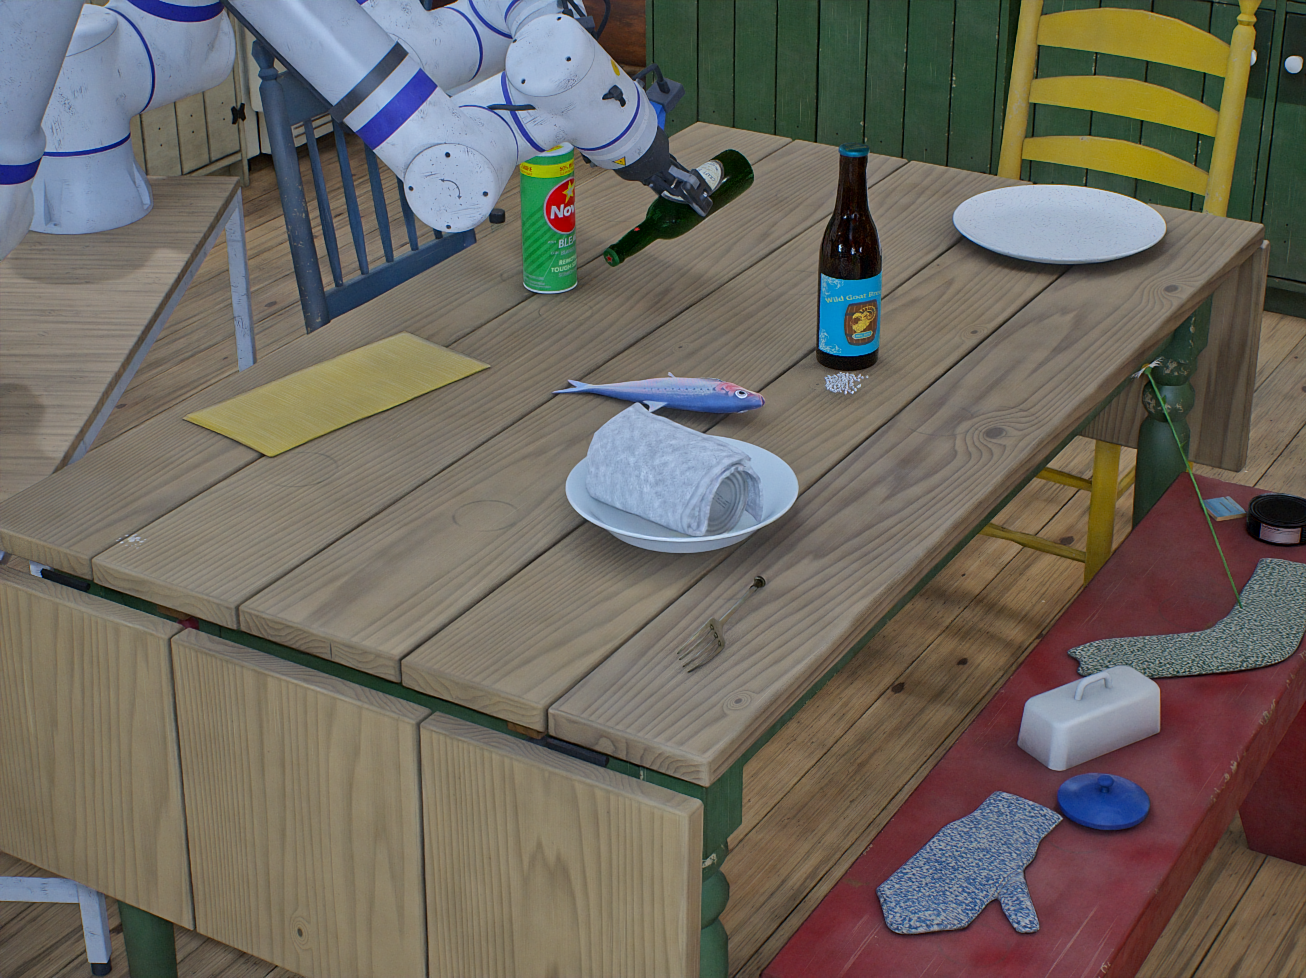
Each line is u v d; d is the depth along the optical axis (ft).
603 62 8.399
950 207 10.240
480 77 9.945
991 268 9.599
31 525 7.663
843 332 8.620
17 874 10.067
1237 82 11.475
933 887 7.455
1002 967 7.144
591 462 7.574
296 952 7.466
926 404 8.433
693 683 6.757
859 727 11.040
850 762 10.779
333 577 7.334
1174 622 8.979
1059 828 7.786
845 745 10.905
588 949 6.762
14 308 9.979
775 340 8.960
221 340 15.190
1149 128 15.249
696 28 16.777
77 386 9.260
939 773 8.080
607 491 7.506
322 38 7.939
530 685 6.756
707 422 8.316
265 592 7.253
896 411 8.403
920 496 7.791
